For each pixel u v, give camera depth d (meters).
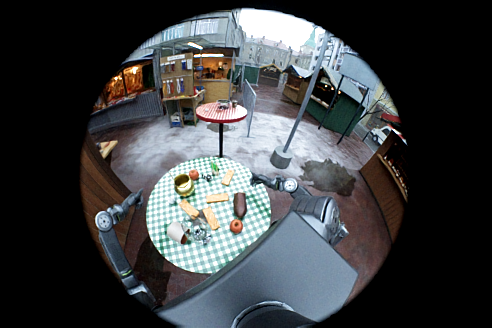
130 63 1.326
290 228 0.132
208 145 2.550
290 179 0.490
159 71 1.739
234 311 0.066
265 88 9.656
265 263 0.103
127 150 2.117
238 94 6.190
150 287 0.748
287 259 0.107
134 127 2.829
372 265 1.033
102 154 0.777
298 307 0.068
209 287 0.080
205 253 0.430
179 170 0.698
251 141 2.876
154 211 0.500
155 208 0.512
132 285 0.168
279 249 0.114
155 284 0.801
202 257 0.416
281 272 0.097
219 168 0.756
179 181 0.606
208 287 0.080
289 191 0.488
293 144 3.118
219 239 0.481
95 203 0.606
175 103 2.897
